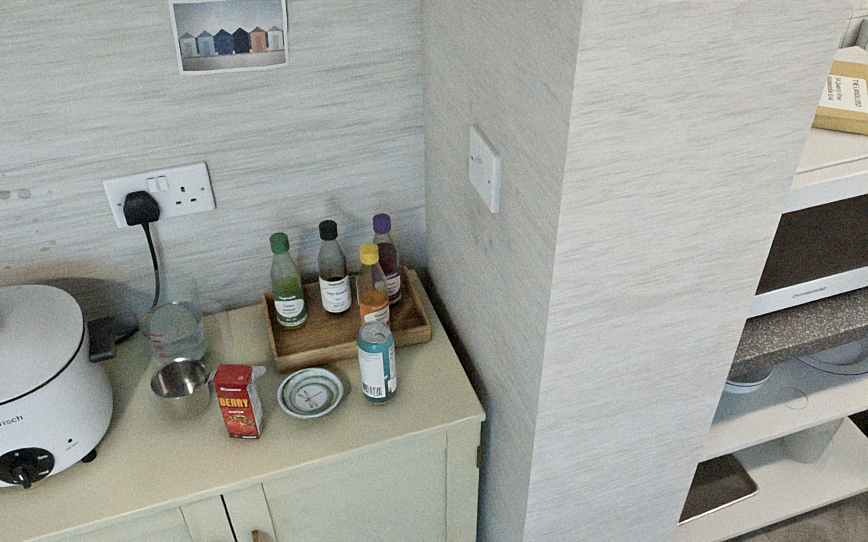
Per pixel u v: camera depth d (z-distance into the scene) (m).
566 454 1.127
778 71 0.809
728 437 1.550
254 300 1.377
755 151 0.870
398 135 1.266
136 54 1.055
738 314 1.052
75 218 1.172
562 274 0.891
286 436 1.141
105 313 1.293
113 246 1.221
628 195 0.848
